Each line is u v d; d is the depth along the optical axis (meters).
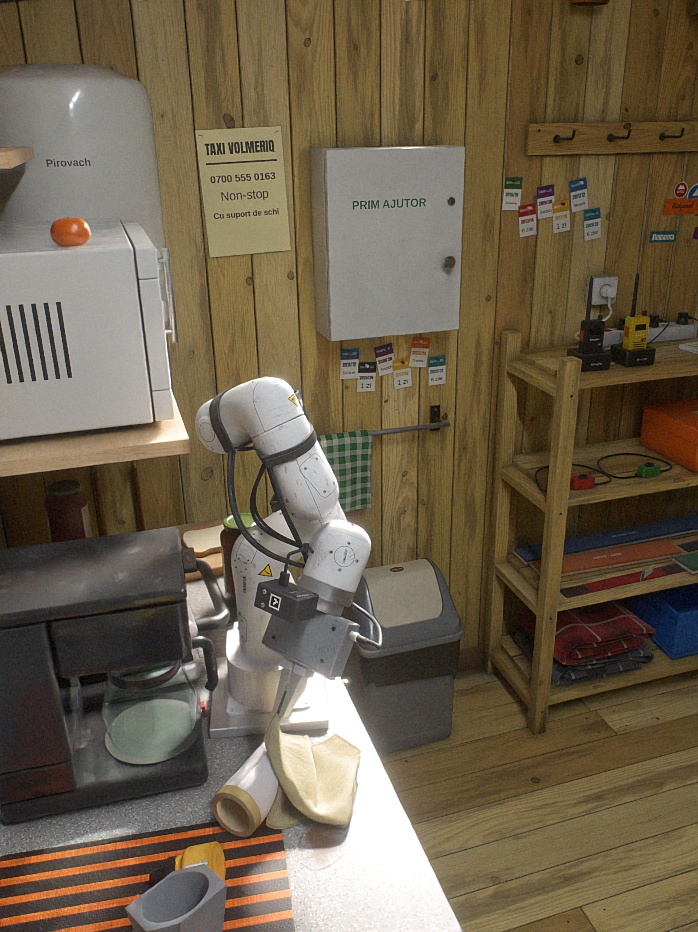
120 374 1.150
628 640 2.534
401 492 2.442
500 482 2.474
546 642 2.347
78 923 0.910
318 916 0.916
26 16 1.715
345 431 2.308
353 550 1.050
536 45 2.073
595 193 2.277
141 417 1.183
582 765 2.356
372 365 2.256
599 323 2.112
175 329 1.461
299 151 1.988
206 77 1.864
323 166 1.892
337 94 1.967
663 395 2.616
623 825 2.151
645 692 2.656
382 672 2.268
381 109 2.014
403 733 2.395
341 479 2.258
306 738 1.108
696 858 2.051
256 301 2.091
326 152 1.862
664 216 2.374
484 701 2.627
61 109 1.475
